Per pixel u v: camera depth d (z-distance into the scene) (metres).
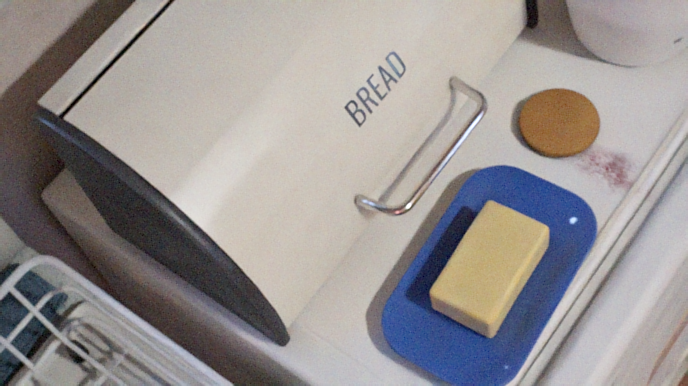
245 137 0.714
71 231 0.914
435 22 0.788
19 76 0.833
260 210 0.719
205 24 0.728
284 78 0.728
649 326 0.804
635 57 0.834
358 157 0.764
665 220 0.787
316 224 0.752
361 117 0.759
